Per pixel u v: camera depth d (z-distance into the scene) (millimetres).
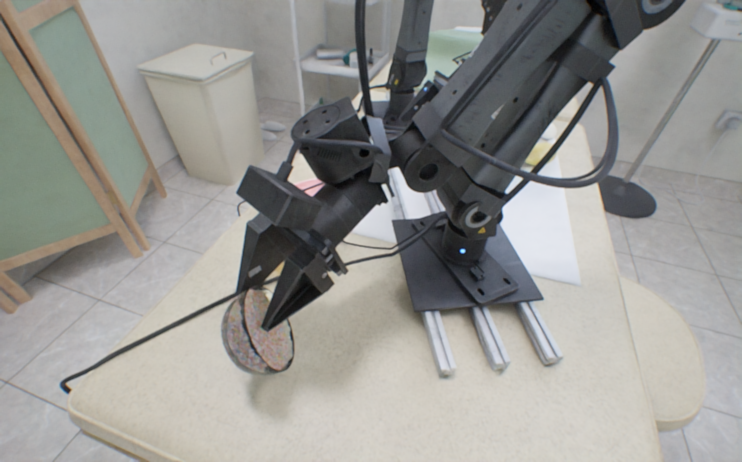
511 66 326
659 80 1734
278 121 2446
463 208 435
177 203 1750
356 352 455
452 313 504
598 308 519
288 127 2384
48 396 1057
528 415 404
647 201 1835
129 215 1377
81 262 1448
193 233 1595
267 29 2222
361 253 586
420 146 382
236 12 2101
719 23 1263
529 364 450
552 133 870
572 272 566
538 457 373
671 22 1585
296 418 395
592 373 444
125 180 1399
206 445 373
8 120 1003
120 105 1446
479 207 430
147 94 1680
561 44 344
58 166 1136
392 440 381
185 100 1563
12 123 1012
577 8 303
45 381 1089
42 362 1133
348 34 2080
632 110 1854
